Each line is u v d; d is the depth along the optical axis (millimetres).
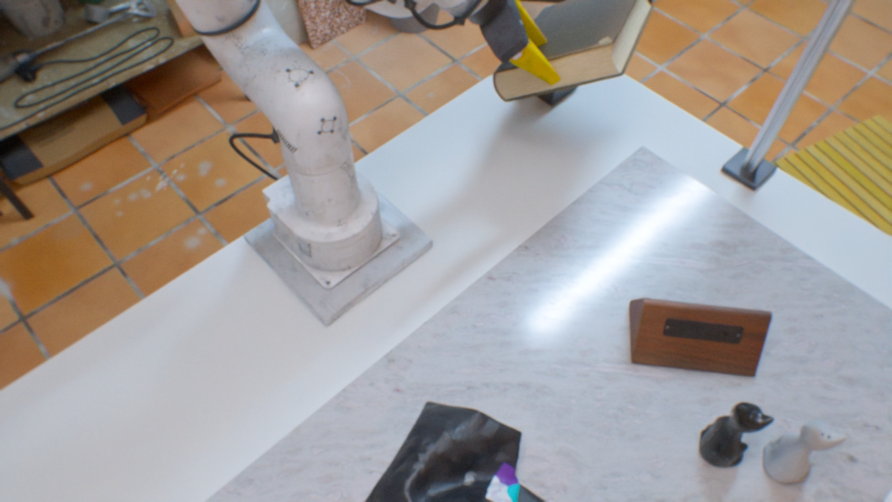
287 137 697
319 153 716
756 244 930
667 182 993
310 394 798
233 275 893
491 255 917
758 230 944
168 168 2054
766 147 948
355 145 2120
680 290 885
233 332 845
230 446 762
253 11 694
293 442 763
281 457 753
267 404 790
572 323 855
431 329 848
